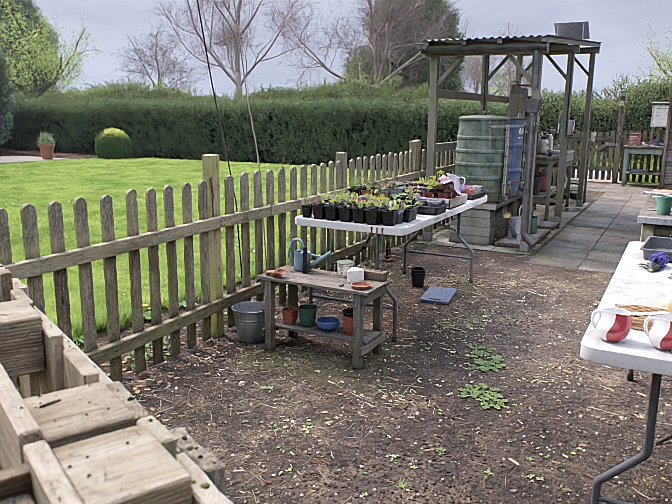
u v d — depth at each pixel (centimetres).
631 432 292.6
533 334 420.6
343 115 1625.7
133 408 71.4
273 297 382.6
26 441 62.1
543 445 280.1
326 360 372.4
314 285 362.7
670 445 281.4
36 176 1338.7
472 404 318.5
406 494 243.1
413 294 510.3
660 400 325.9
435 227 786.6
